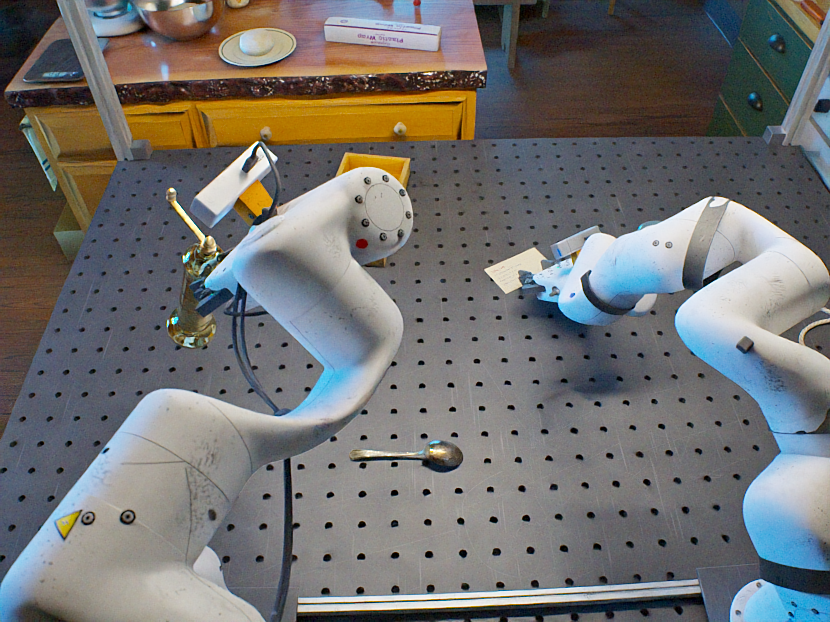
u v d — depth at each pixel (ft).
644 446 3.647
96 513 1.167
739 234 2.527
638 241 2.664
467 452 3.637
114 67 5.710
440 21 6.178
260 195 2.010
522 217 4.895
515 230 4.804
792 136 5.460
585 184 5.145
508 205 4.985
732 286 2.296
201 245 2.337
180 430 1.282
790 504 2.023
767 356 2.106
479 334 4.179
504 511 3.410
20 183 9.549
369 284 1.683
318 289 1.584
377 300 1.681
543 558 3.244
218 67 5.664
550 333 4.179
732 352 2.160
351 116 5.847
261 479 3.536
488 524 3.365
